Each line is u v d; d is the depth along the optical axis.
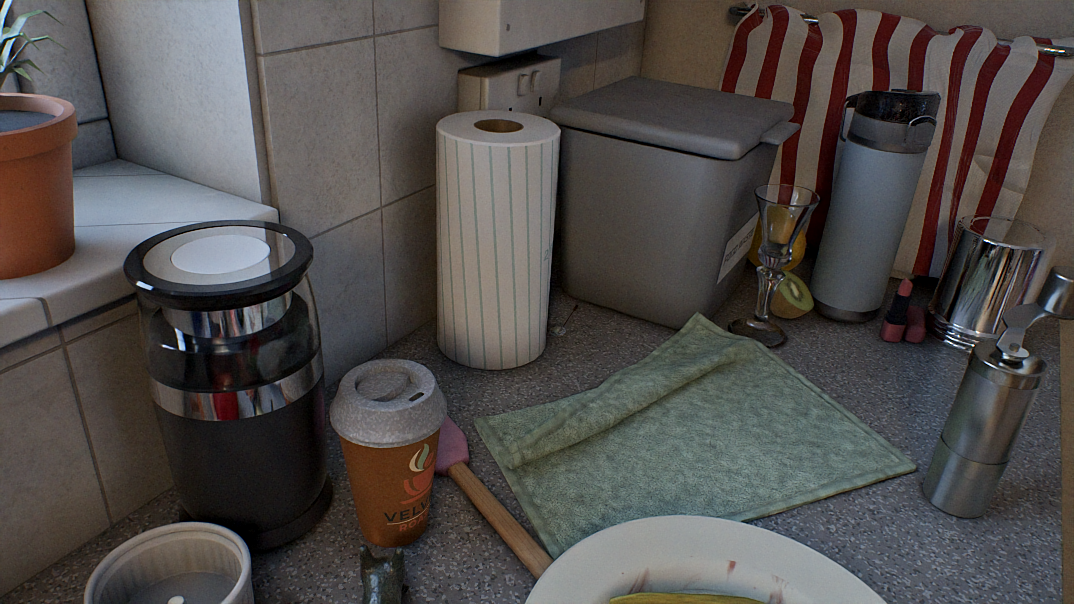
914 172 0.800
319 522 0.571
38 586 0.508
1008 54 0.847
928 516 0.613
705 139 0.734
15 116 0.485
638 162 0.780
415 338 0.806
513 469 0.629
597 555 0.528
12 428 0.473
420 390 0.510
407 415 0.494
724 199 0.764
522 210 0.688
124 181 0.622
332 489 0.593
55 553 0.523
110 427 0.532
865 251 0.837
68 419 0.503
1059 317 0.592
